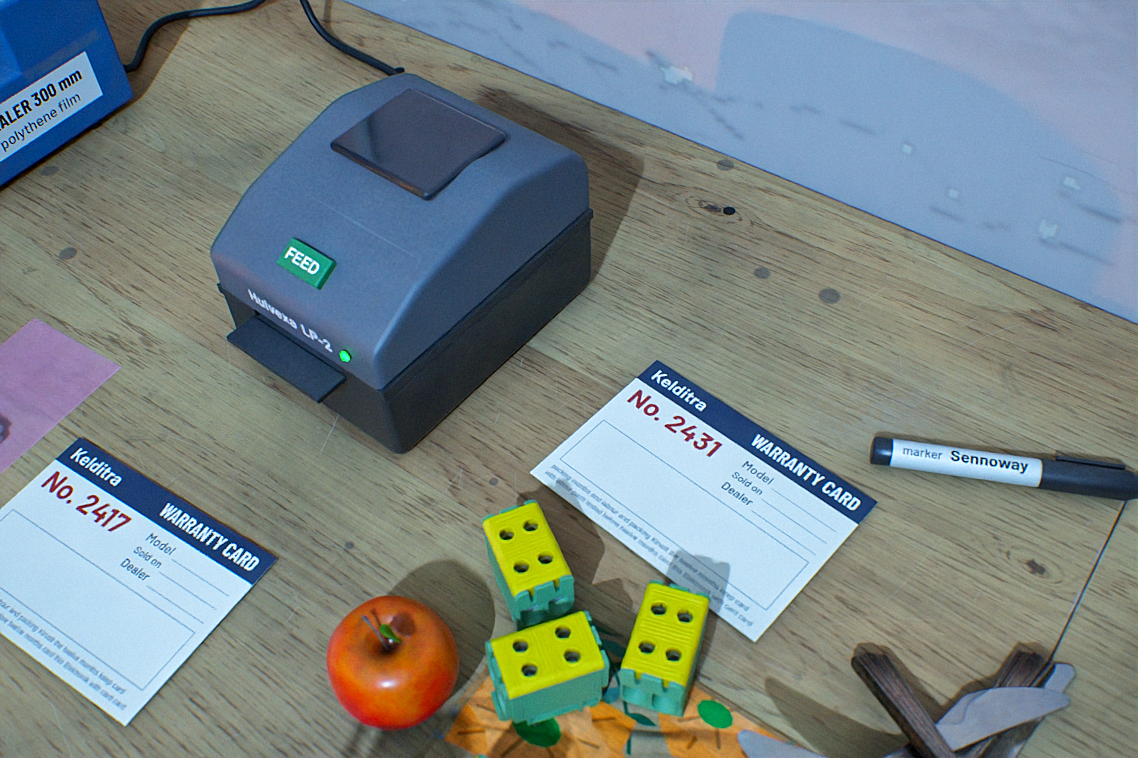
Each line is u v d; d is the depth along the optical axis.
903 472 0.625
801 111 0.754
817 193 0.776
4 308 0.732
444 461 0.641
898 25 0.668
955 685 0.545
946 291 0.712
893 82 0.696
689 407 0.657
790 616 0.572
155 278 0.745
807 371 0.674
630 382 0.674
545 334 0.701
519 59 0.887
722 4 0.735
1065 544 0.592
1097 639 0.557
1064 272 0.711
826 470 0.625
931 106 0.691
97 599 0.588
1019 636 0.560
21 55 0.768
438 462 0.641
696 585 0.582
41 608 0.586
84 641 0.573
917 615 0.569
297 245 0.598
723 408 0.655
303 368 0.612
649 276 0.730
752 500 0.614
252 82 0.882
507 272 0.632
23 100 0.784
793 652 0.559
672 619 0.523
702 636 0.542
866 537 0.600
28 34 0.766
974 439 0.638
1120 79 0.608
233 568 0.598
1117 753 0.520
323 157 0.626
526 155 0.618
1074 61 0.617
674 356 0.686
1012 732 0.524
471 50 0.914
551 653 0.514
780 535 0.599
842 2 0.681
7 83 0.769
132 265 0.754
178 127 0.849
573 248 0.679
